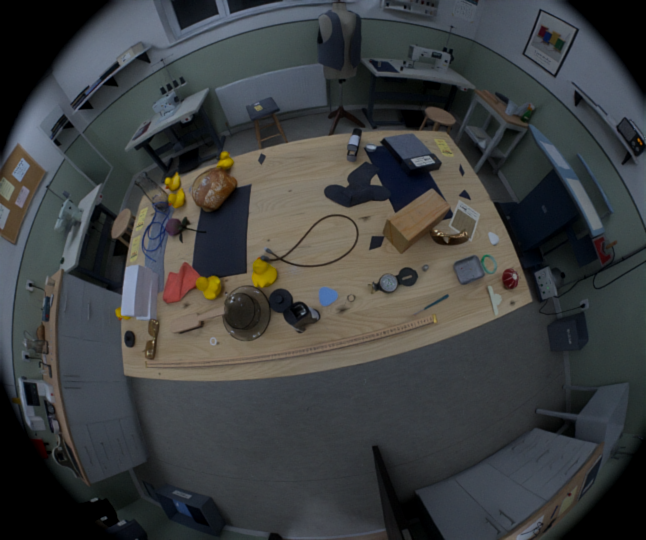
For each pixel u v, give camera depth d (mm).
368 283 609
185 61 1066
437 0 733
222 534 622
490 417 1141
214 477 992
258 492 975
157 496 647
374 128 2097
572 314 1160
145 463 914
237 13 850
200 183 633
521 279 598
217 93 1539
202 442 1111
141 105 1238
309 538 776
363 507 933
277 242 656
